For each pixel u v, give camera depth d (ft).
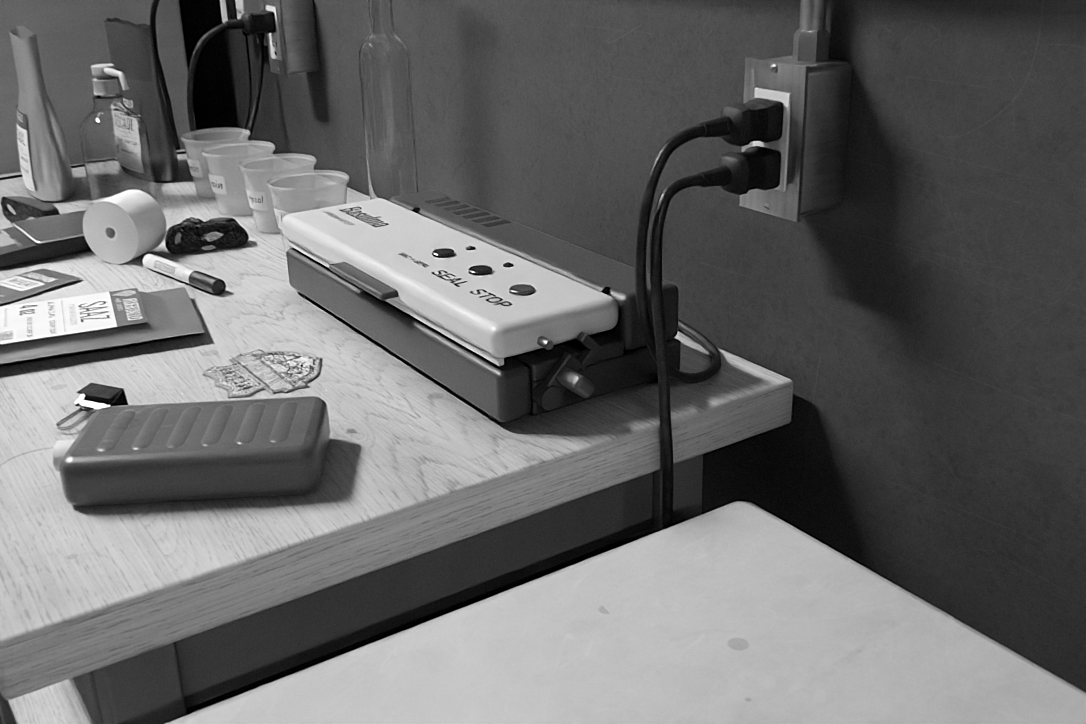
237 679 2.496
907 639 2.189
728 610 2.291
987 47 2.310
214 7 6.009
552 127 3.661
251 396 2.924
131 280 3.842
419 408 2.829
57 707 5.144
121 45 5.069
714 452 3.345
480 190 4.132
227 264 3.982
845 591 2.342
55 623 2.030
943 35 2.389
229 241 4.154
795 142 2.588
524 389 2.686
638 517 3.041
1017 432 2.458
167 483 2.385
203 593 2.170
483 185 4.106
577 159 3.586
